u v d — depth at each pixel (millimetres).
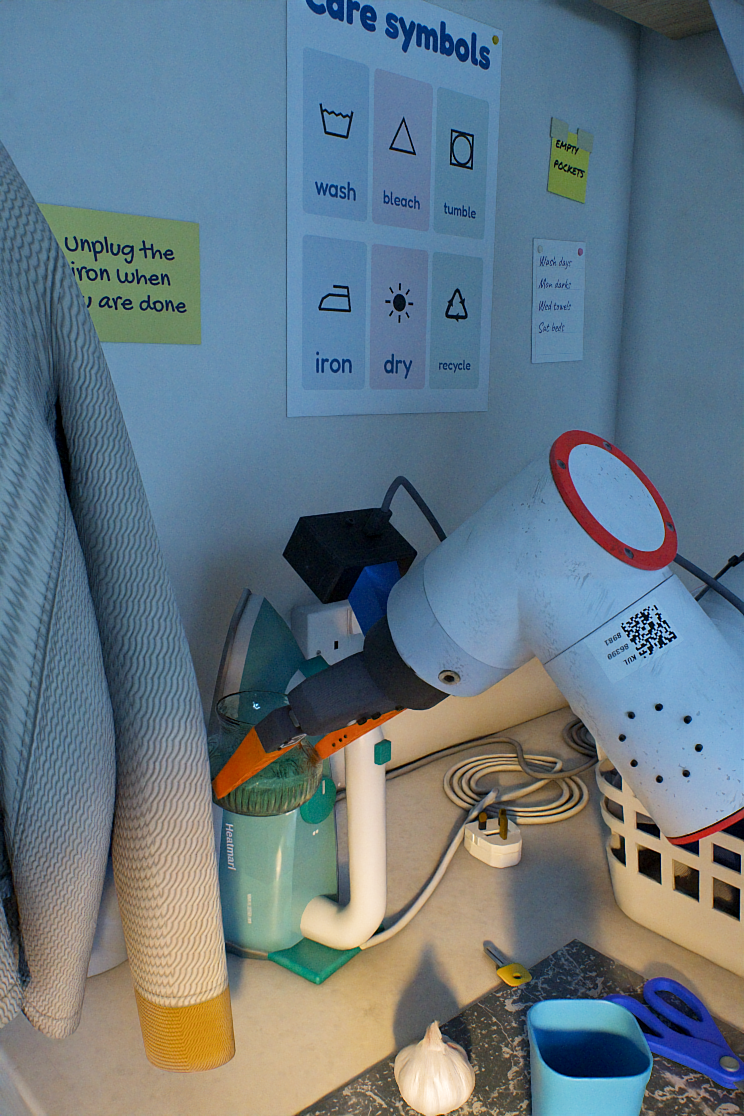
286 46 845
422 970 732
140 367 801
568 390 1205
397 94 938
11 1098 621
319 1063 632
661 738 412
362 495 995
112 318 776
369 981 718
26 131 706
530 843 931
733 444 1161
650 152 1198
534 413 1166
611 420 1280
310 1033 660
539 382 1163
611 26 1147
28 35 696
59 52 713
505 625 453
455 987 712
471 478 1107
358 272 941
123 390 794
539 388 1165
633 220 1229
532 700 1261
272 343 887
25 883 501
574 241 1165
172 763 538
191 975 555
